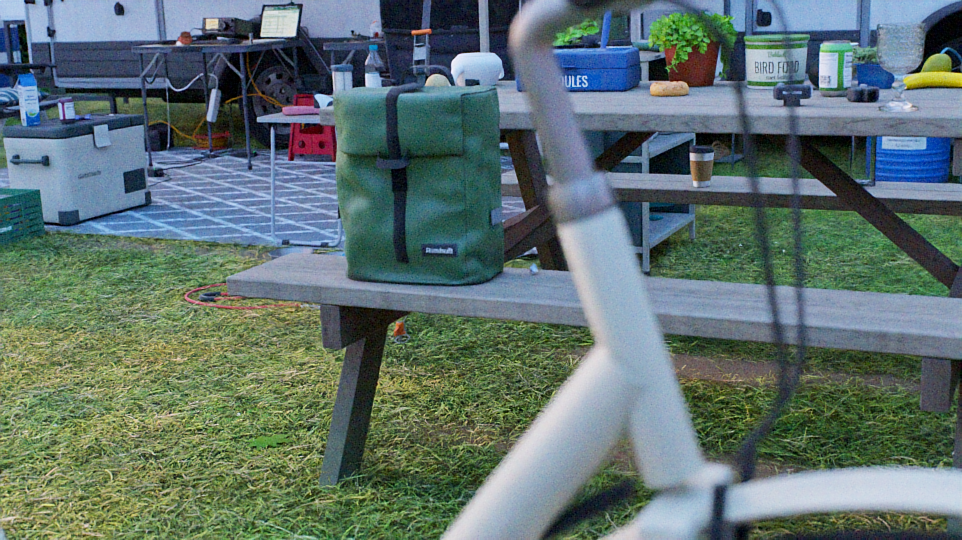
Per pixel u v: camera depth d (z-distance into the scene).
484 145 2.382
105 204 5.795
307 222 5.505
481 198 2.387
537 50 0.724
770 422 0.703
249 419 3.044
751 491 0.761
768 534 2.323
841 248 4.619
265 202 6.045
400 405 3.068
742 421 2.882
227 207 5.950
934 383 2.018
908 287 4.003
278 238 5.177
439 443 2.842
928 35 6.588
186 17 7.992
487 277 2.441
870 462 2.645
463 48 4.740
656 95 2.820
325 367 3.407
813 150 2.742
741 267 4.335
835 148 7.083
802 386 3.119
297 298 2.504
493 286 2.409
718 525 0.708
